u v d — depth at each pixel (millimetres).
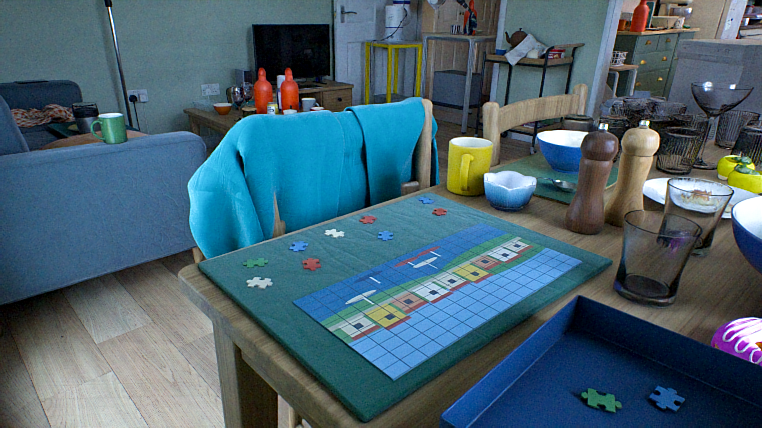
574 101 1396
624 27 4541
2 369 1571
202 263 656
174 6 3525
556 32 3958
